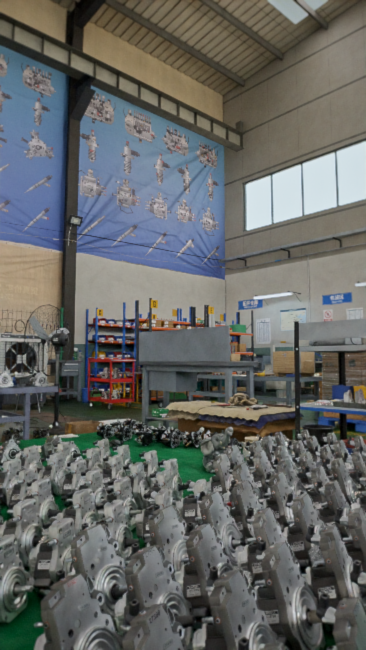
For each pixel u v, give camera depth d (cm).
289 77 1241.6
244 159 1348.8
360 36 1087.8
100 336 1047.3
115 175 1123.2
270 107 1286.0
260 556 99.8
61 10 1056.6
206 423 363.5
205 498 138.4
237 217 1356.7
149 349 493.0
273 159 1268.2
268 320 1249.9
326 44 1158.5
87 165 1073.5
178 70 1305.3
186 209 1277.3
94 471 185.3
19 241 954.1
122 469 219.6
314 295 1147.8
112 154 1123.7
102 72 1020.3
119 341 1053.0
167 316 1215.5
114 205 1116.8
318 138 1163.2
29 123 980.3
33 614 112.3
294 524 140.7
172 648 72.6
